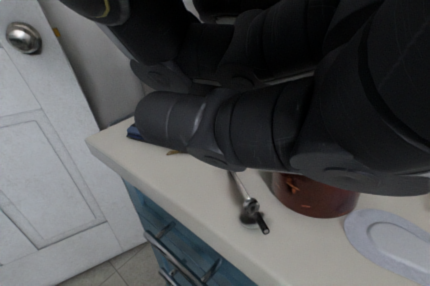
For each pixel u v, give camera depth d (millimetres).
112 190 982
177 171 300
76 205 952
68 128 802
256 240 213
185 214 254
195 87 107
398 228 209
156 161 322
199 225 242
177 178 290
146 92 1320
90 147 393
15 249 935
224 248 227
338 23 54
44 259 1008
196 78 97
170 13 81
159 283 1052
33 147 791
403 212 224
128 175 328
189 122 77
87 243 1059
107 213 1026
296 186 215
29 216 897
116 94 1238
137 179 310
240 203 248
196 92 109
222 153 71
